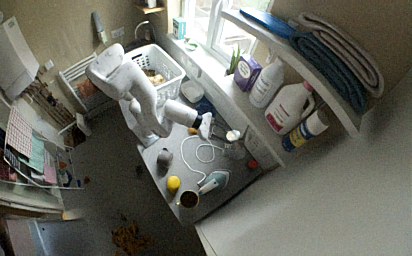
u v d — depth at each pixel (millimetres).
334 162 252
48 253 389
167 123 586
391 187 55
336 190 167
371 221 57
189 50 1011
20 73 512
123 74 402
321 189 215
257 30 262
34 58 672
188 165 872
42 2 351
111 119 1932
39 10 386
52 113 1309
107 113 1970
